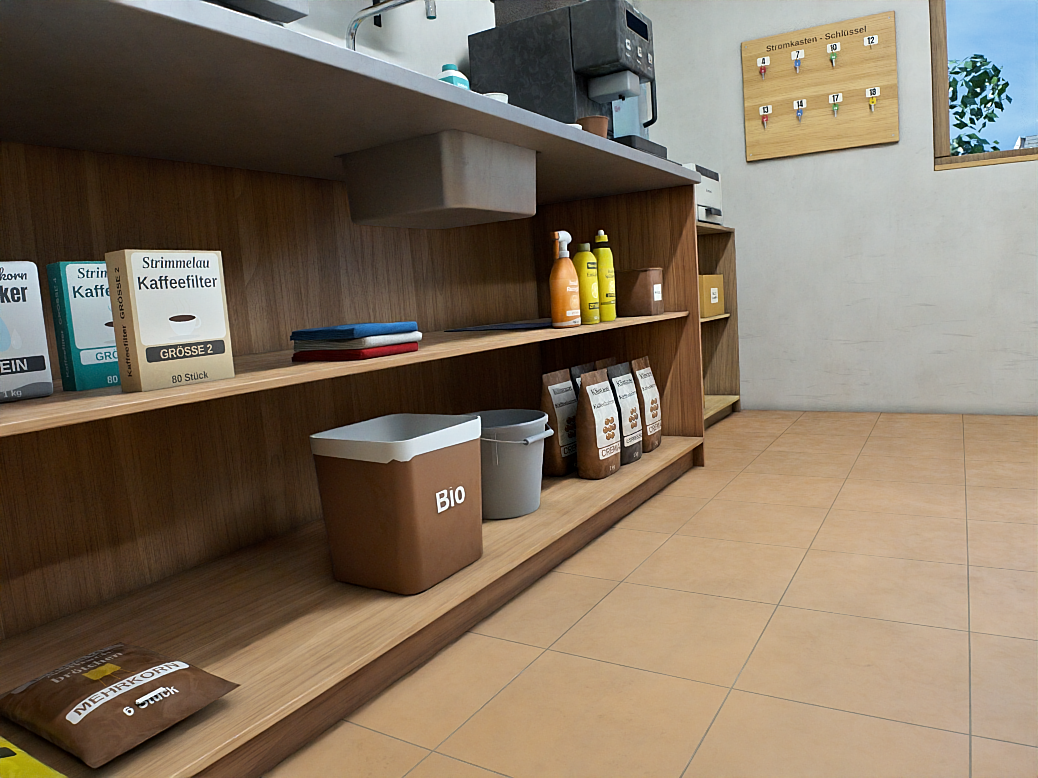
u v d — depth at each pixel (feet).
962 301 8.972
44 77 2.710
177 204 4.407
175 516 4.422
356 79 3.118
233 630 3.566
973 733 2.804
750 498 6.245
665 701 3.248
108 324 3.069
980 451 7.215
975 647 3.464
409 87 3.329
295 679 3.048
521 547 4.521
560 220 7.894
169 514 4.387
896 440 7.982
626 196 7.462
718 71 10.114
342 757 2.985
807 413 9.978
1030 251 8.504
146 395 2.587
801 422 9.383
